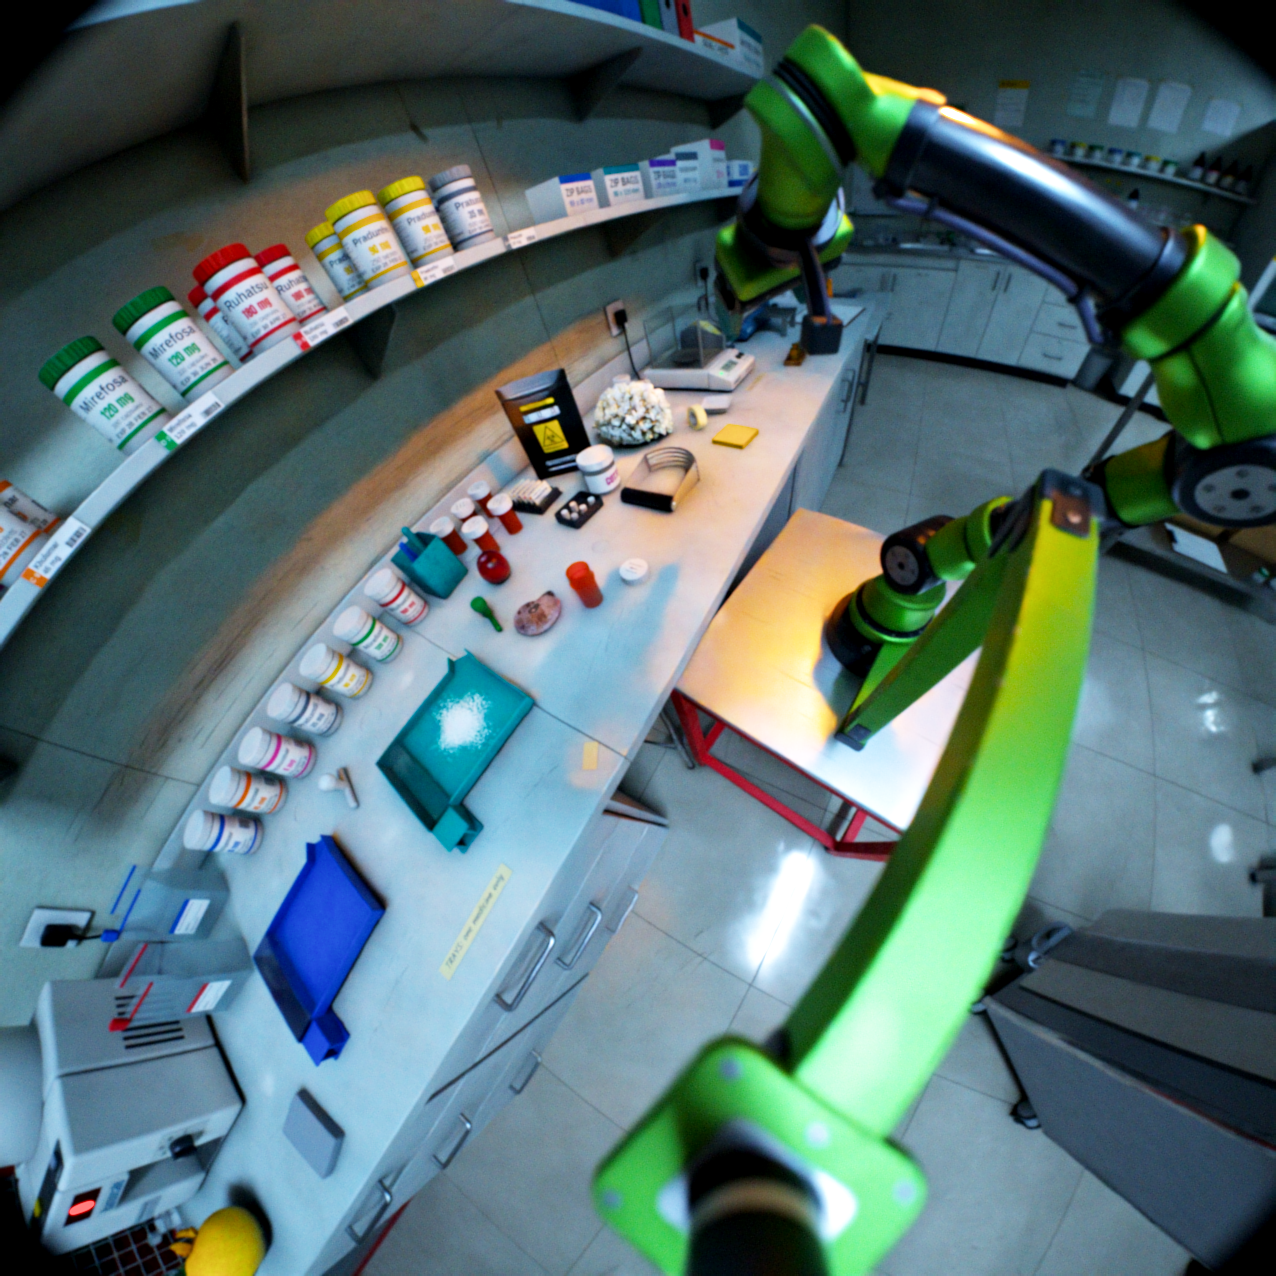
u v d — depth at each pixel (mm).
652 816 851
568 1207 593
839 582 662
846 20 1024
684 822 1165
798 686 575
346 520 554
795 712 554
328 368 433
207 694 432
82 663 274
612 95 516
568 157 542
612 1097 766
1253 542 820
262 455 407
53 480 203
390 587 548
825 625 621
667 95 611
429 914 358
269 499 438
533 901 350
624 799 804
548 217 489
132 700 337
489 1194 621
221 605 423
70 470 216
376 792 457
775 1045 70
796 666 594
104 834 311
